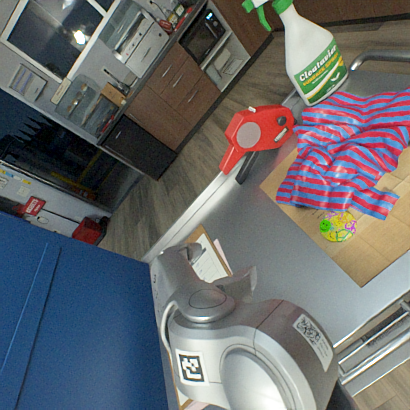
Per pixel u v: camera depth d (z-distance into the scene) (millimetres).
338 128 428
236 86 2897
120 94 2683
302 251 403
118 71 2894
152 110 2701
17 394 359
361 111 441
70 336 477
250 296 236
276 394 97
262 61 2722
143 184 3574
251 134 516
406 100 368
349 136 418
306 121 499
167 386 468
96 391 437
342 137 427
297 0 2051
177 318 148
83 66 2752
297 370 98
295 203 422
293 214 444
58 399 390
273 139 543
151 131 2827
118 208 3869
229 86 2917
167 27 2479
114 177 5009
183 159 2983
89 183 6681
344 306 323
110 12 2594
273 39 2789
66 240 658
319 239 387
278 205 479
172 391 454
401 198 332
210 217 626
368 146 376
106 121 2725
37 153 7579
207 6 2525
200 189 2362
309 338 113
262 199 525
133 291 691
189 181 2601
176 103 2749
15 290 469
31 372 392
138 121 2715
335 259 355
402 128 339
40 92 2717
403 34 1515
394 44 1528
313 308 349
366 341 550
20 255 532
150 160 3002
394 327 548
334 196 376
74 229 3872
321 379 103
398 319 536
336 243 365
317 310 344
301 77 490
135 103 2601
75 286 570
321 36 448
